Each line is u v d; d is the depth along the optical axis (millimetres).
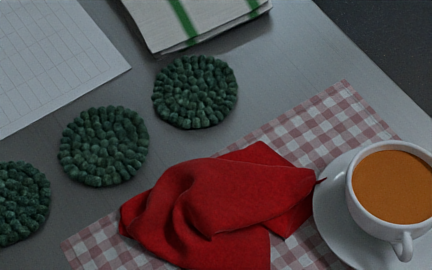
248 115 741
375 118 730
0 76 783
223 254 639
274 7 828
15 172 703
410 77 1877
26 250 664
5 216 674
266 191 672
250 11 802
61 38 812
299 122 731
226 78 761
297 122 731
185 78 760
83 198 693
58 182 705
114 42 808
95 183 691
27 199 686
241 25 814
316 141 717
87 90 767
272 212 655
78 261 654
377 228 593
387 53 1927
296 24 811
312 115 735
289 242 654
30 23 827
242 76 771
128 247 659
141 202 678
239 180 671
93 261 653
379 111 736
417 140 713
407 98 744
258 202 663
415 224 581
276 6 828
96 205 688
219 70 766
